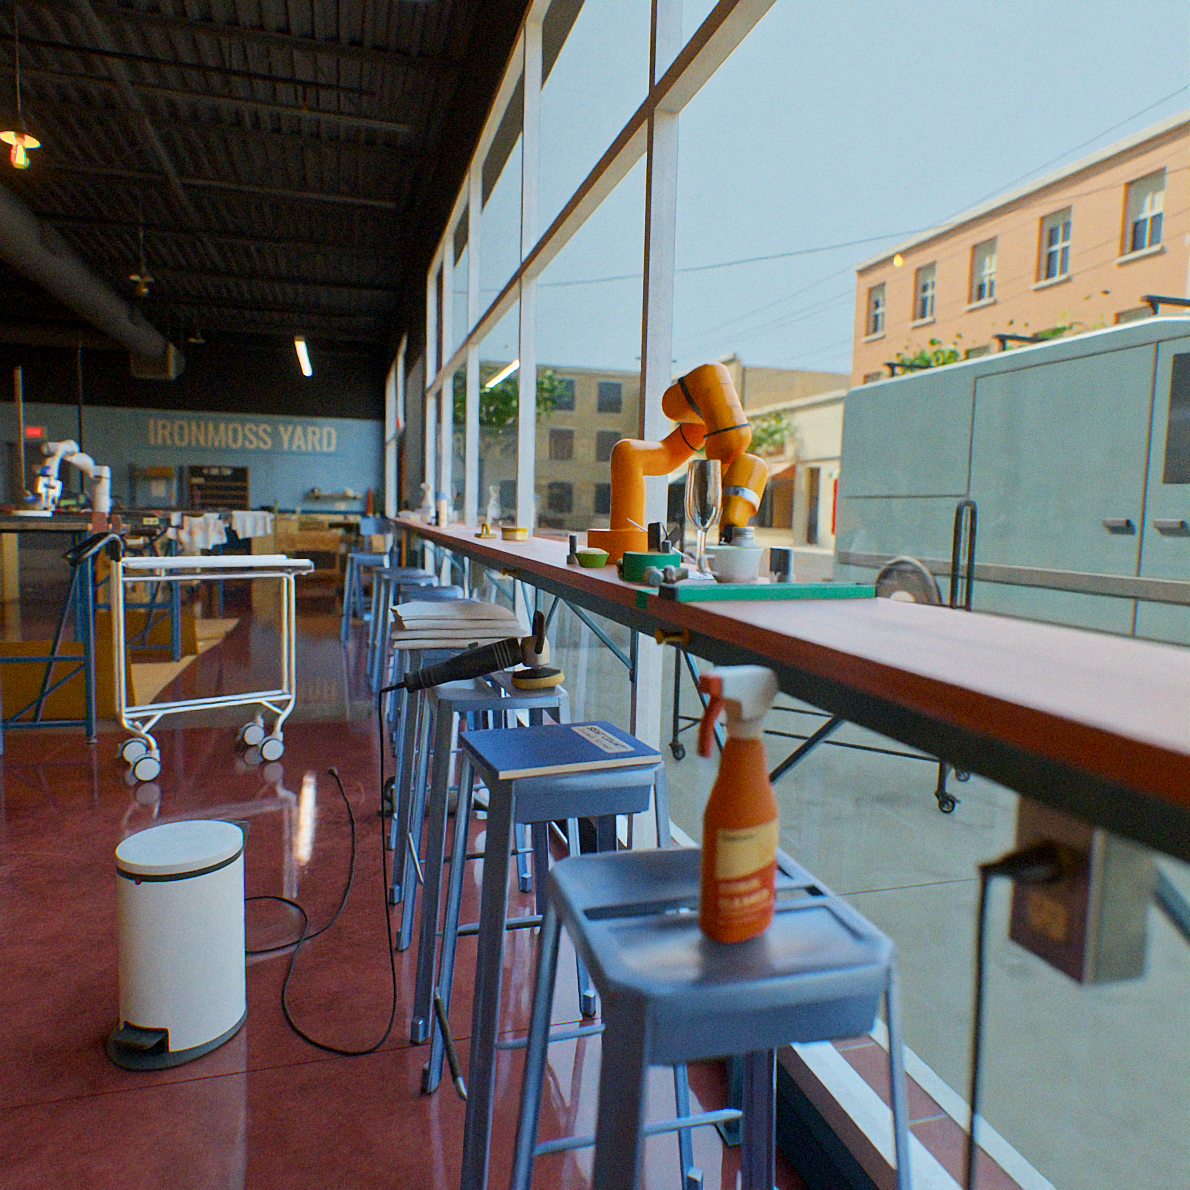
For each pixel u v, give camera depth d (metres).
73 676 4.434
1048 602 5.602
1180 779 0.453
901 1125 0.818
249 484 14.940
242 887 1.896
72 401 14.067
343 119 5.543
